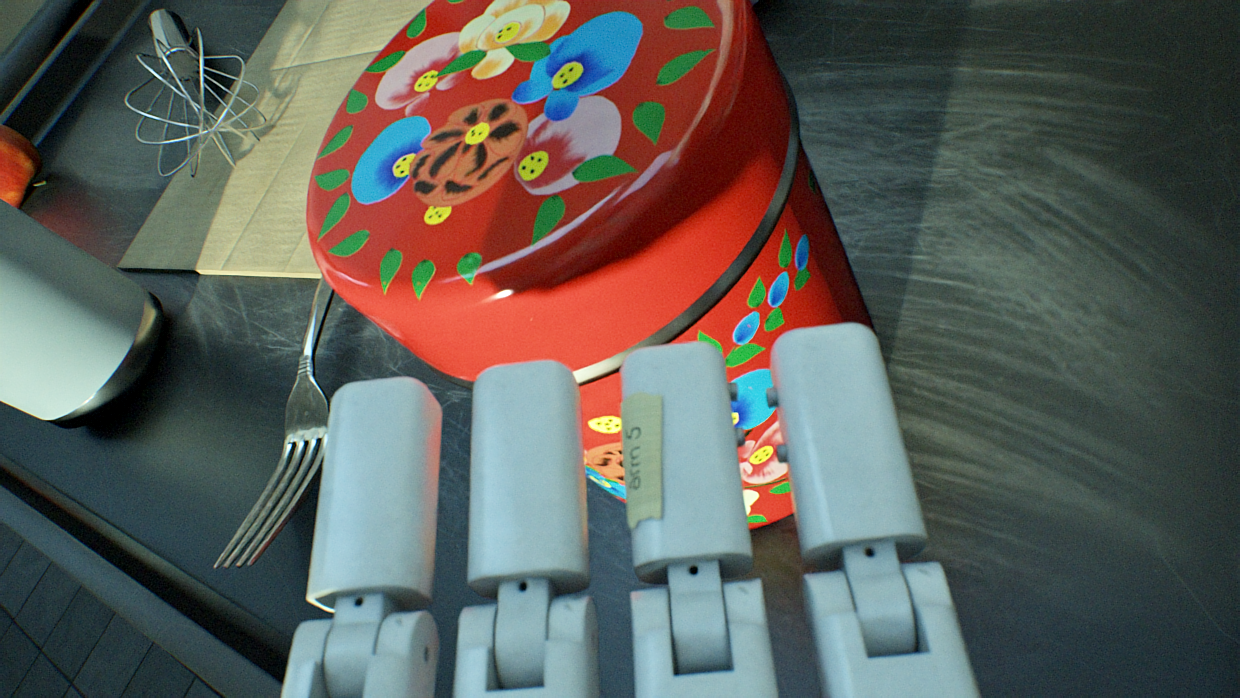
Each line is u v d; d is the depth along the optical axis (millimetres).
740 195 145
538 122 149
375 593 99
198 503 347
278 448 341
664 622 91
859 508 94
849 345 104
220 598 313
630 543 247
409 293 142
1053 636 187
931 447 221
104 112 631
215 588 317
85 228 539
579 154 139
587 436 181
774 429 193
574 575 98
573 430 106
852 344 104
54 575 1772
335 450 107
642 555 95
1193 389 199
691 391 104
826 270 184
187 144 486
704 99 133
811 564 100
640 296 142
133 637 1564
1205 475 189
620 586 242
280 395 358
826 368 103
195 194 480
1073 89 256
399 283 144
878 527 93
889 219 263
